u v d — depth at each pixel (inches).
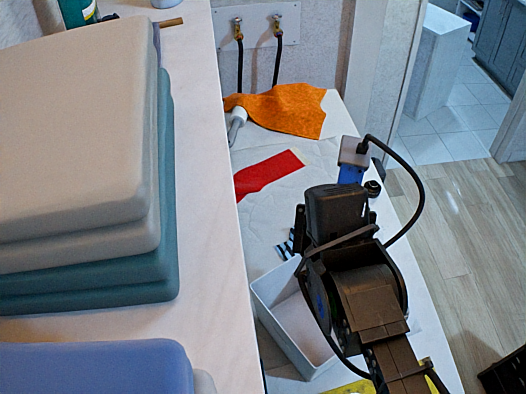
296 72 58.75
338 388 27.93
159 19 27.24
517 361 53.83
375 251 14.72
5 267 9.64
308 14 51.23
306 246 20.40
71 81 11.91
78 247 9.63
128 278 10.93
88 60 12.78
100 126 10.17
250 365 11.16
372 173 42.76
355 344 12.15
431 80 94.05
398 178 90.51
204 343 11.66
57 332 11.83
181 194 15.70
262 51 55.10
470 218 81.83
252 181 42.32
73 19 23.88
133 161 9.28
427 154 95.65
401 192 87.62
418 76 95.54
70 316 12.24
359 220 14.75
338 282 12.86
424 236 79.40
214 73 21.55
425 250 77.11
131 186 8.80
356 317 11.85
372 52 55.14
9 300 11.27
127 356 7.61
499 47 110.69
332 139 46.51
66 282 10.65
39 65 12.96
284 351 29.43
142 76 12.03
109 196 8.69
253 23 51.11
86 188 8.70
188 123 18.65
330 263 14.60
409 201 85.81
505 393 50.54
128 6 29.74
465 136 100.15
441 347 29.48
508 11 100.80
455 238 78.58
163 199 12.24
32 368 7.32
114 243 9.76
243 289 12.88
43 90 11.71
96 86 11.55
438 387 9.83
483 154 95.33
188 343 11.66
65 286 10.83
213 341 11.70
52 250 9.53
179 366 7.65
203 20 26.56
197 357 11.36
